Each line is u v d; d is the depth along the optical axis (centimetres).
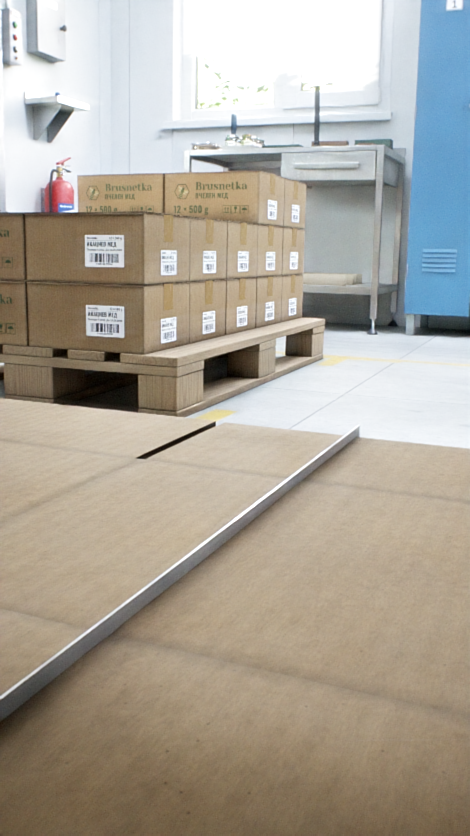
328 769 16.0
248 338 216.7
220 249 213.7
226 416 185.2
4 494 33.4
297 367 259.6
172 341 191.9
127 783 15.5
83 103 402.9
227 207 240.9
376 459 40.2
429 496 34.3
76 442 42.6
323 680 19.4
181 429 46.0
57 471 37.0
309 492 34.5
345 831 14.2
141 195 250.9
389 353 307.0
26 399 193.4
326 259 432.8
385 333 383.1
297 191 269.8
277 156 408.1
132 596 23.9
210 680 19.2
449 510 32.4
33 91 395.9
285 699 18.5
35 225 184.0
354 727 17.4
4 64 373.7
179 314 194.1
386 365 274.1
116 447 41.7
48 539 28.4
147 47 449.1
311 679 19.4
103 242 178.0
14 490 34.0
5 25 366.5
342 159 366.8
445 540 29.0
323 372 255.5
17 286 189.0
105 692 18.6
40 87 400.8
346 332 384.2
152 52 448.5
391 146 400.3
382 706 18.3
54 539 28.4
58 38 399.1
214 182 241.1
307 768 16.0
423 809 14.8
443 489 35.3
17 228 186.0
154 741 16.8
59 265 183.6
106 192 255.3
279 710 18.0
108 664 19.9
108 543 28.1
